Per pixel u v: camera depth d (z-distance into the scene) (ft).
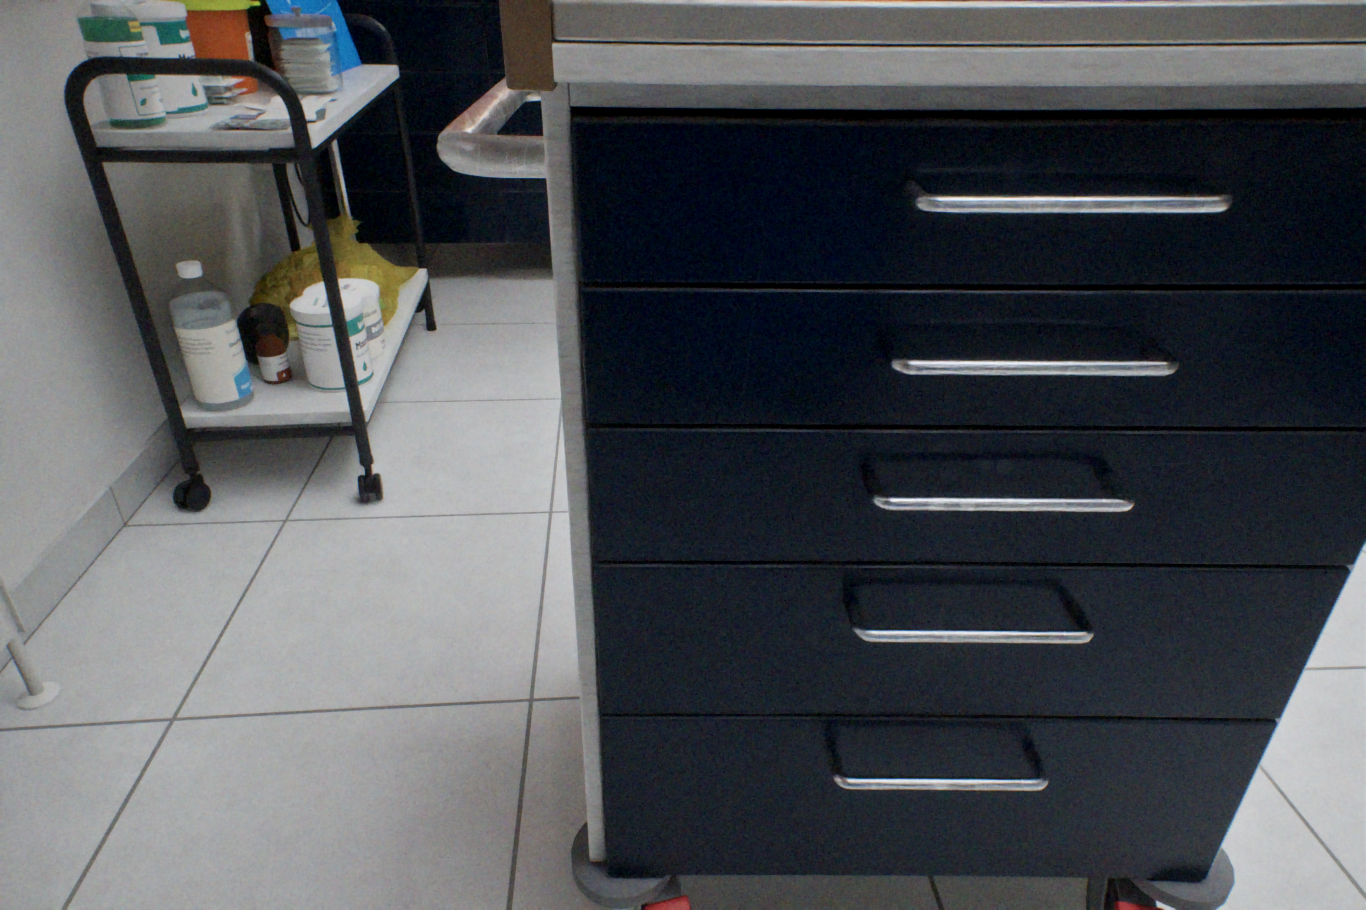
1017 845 2.598
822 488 1.981
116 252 4.445
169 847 3.280
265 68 4.128
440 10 7.298
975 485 1.982
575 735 3.737
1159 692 2.301
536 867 3.214
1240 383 1.865
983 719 2.349
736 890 3.147
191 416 4.992
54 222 4.538
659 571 2.090
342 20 6.251
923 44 1.502
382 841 3.301
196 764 3.599
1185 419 1.905
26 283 4.313
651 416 1.885
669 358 1.819
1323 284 1.800
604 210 1.667
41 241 4.433
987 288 1.768
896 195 1.660
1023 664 2.249
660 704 2.305
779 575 2.101
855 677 2.266
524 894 3.125
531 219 8.181
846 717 2.344
